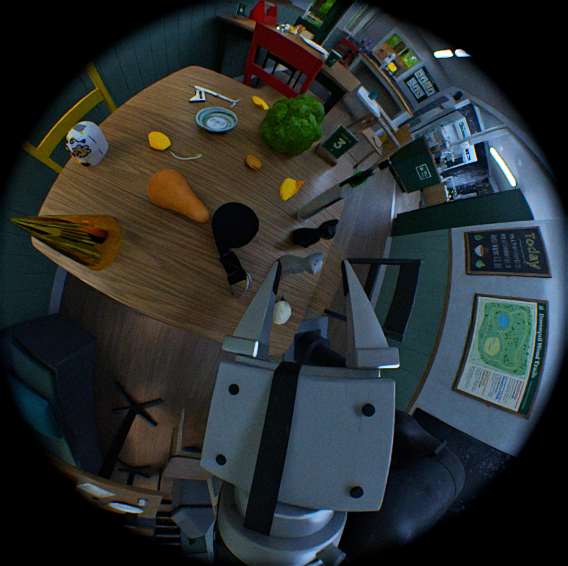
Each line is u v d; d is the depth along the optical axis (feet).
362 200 5.054
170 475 1.137
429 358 2.705
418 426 0.332
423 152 4.122
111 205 0.465
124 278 0.554
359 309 0.276
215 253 0.783
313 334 1.652
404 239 5.099
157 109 0.438
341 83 1.263
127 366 2.065
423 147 4.115
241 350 0.267
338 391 0.167
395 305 1.534
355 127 5.035
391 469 0.180
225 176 0.756
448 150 3.372
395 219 6.525
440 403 1.810
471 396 1.230
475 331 1.834
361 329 0.249
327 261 2.388
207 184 0.716
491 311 1.576
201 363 2.900
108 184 0.428
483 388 1.074
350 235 4.737
